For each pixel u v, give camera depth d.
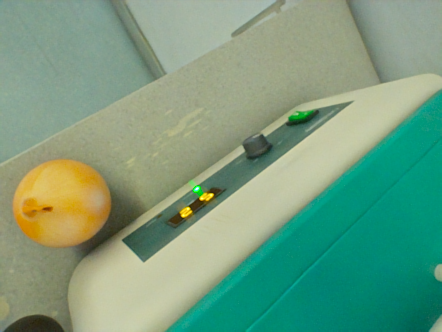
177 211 0.320
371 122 0.286
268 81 0.465
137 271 0.247
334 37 0.517
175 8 0.940
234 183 0.308
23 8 1.107
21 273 0.337
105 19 1.218
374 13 0.520
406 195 0.271
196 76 0.418
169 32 1.039
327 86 0.510
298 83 0.487
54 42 1.146
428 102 0.292
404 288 0.269
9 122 1.089
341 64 0.523
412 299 0.273
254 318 0.211
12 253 0.334
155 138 0.396
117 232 0.363
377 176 0.259
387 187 0.263
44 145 0.346
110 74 1.224
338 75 0.520
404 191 0.269
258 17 0.623
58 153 0.352
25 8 1.110
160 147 0.398
